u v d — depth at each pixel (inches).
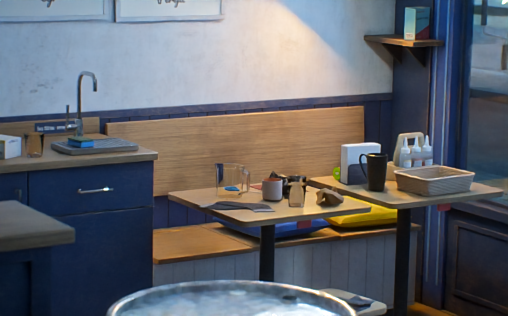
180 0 234.97
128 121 233.61
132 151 212.77
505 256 241.54
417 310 256.70
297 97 251.93
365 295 243.98
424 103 255.59
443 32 250.20
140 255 214.57
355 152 224.99
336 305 138.61
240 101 245.36
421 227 259.04
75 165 205.18
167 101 237.27
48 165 202.79
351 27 256.09
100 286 211.58
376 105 261.89
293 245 233.00
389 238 244.96
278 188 210.74
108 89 230.77
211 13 238.69
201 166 241.02
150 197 213.92
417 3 255.20
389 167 230.10
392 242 245.48
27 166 200.99
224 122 242.96
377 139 263.31
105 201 209.75
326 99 255.18
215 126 242.02
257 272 230.54
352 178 225.26
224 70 242.54
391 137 264.89
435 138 254.34
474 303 249.55
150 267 215.89
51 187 204.48
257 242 231.30
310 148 253.34
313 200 212.14
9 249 133.77
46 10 221.93
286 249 233.05
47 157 205.91
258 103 247.15
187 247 226.73
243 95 245.50
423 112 256.03
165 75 236.26
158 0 232.68
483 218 245.76
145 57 233.62
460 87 250.19
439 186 217.61
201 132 240.56
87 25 226.85
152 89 235.31
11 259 138.44
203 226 242.44
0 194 200.23
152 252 215.66
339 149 256.92
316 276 237.41
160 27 234.29
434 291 257.87
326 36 253.32
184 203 210.94
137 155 210.63
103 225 210.21
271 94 248.72
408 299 249.62
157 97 236.09
